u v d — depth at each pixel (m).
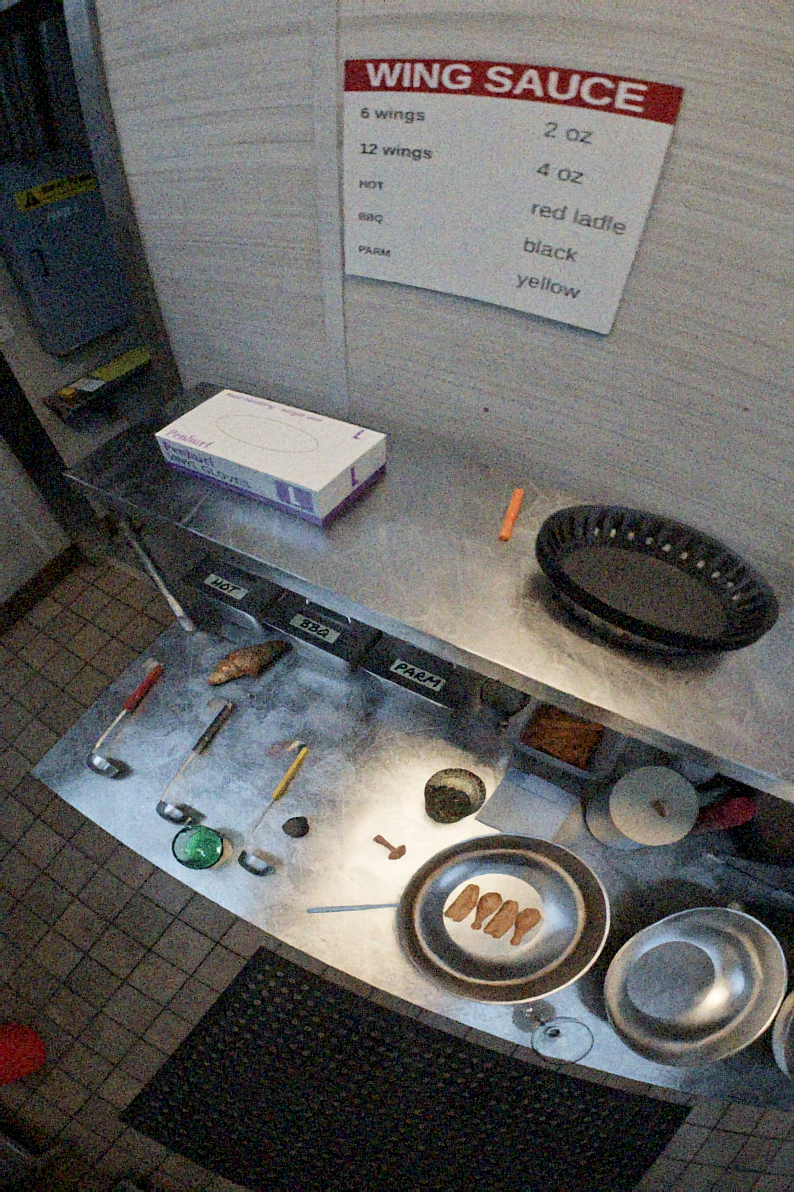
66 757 0.902
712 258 0.369
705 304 0.410
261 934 1.441
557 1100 1.129
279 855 0.833
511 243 0.440
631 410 0.549
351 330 0.624
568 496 0.655
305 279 0.580
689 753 0.487
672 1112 1.067
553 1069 1.199
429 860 0.749
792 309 0.371
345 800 0.898
